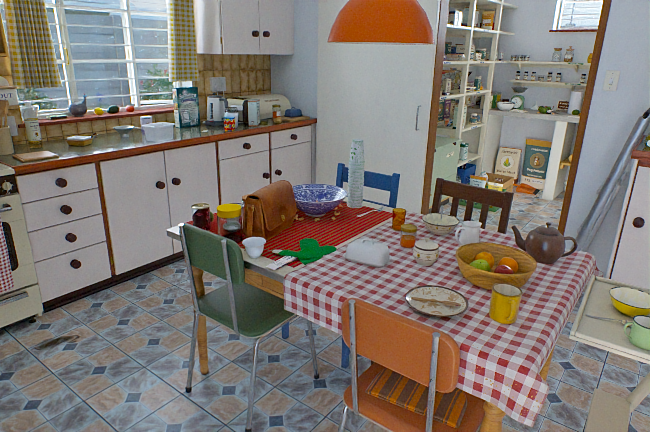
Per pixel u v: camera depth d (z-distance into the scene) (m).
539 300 1.469
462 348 1.230
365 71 3.783
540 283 1.582
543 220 4.410
